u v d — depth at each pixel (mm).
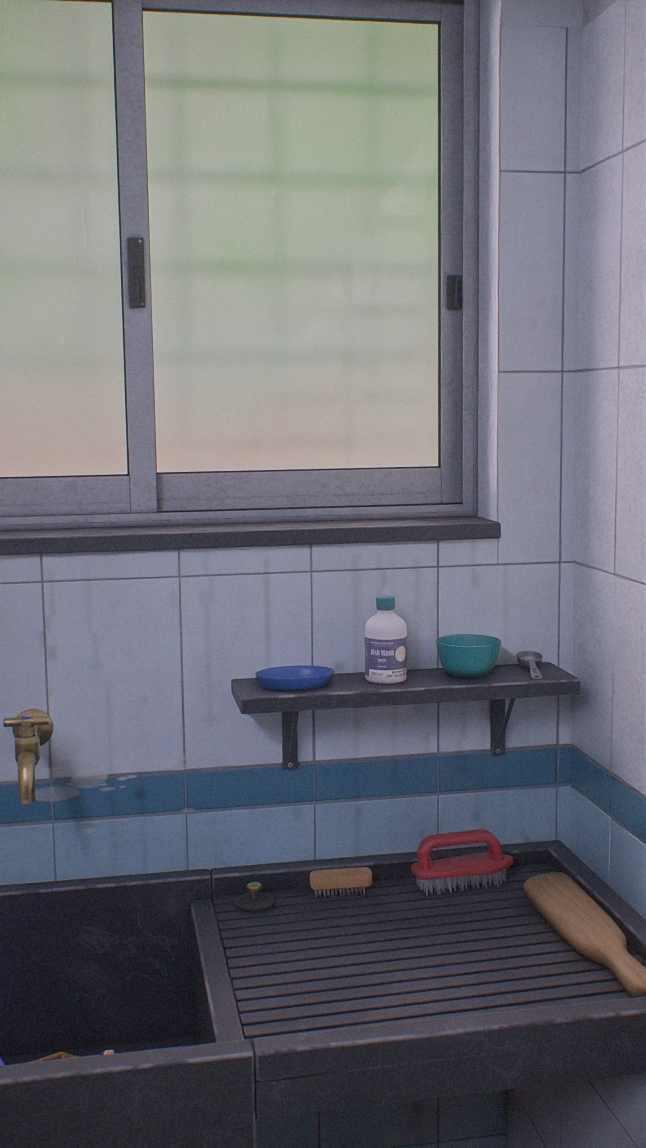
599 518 1838
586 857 1939
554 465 1919
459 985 1562
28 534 1810
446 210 1979
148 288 1877
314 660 1888
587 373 1863
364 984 1571
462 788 1961
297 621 1875
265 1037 1384
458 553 1909
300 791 1911
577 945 1627
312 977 1593
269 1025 1474
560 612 1954
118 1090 1327
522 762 1974
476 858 1891
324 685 1798
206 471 1968
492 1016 1424
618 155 1728
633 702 1743
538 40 1828
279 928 1744
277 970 1616
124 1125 1333
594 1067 1431
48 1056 1715
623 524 1754
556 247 1875
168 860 1886
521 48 1825
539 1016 1422
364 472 2010
